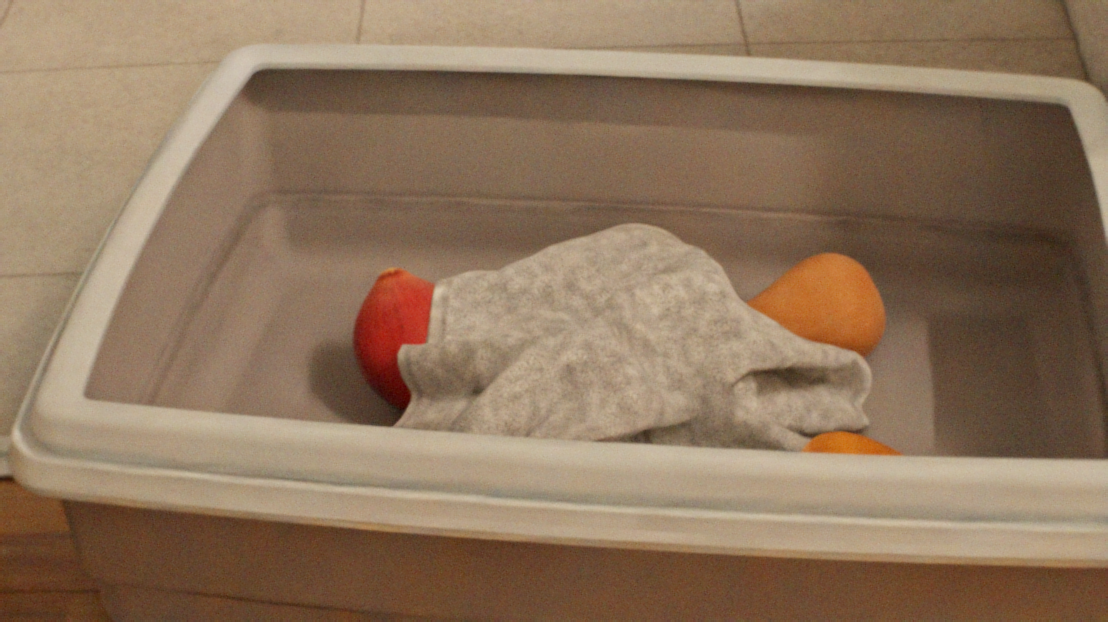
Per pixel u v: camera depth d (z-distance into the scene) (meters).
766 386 1.197
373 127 1.339
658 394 1.132
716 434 1.176
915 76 1.261
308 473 0.987
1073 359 1.264
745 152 1.318
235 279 1.334
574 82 1.307
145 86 1.623
